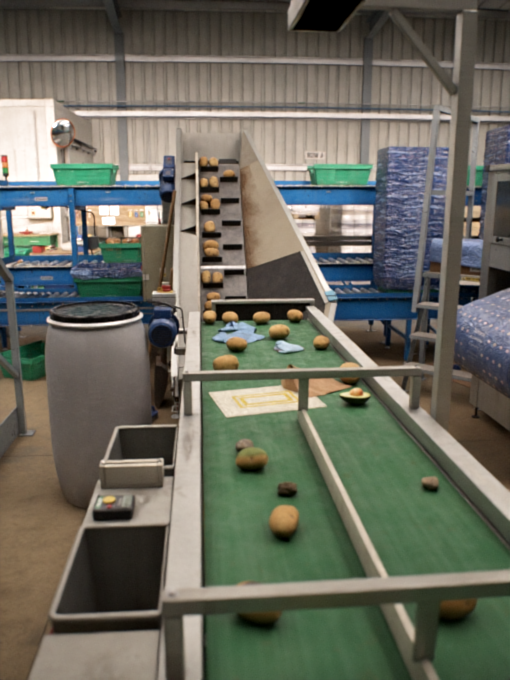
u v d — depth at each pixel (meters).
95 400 2.732
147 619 0.877
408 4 1.414
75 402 2.737
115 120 13.699
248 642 0.895
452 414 4.182
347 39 13.701
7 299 3.618
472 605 0.926
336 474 1.321
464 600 0.920
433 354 5.779
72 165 5.687
